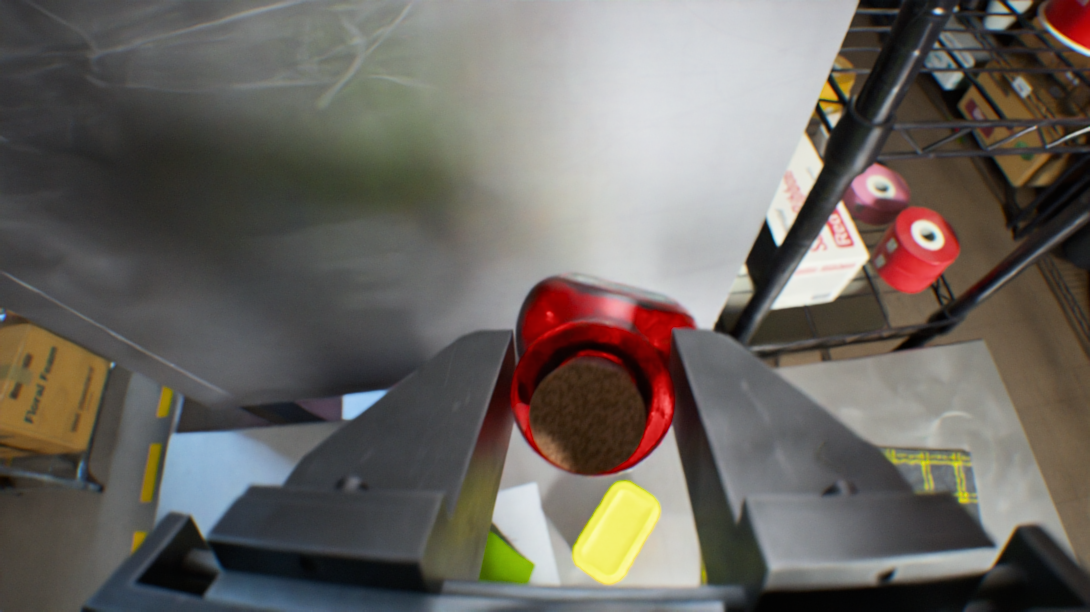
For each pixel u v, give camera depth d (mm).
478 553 93
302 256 346
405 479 85
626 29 217
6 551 1355
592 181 310
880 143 287
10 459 1479
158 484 1441
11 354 1187
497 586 70
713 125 276
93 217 275
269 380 545
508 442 130
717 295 469
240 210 294
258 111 231
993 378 533
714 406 102
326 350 490
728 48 230
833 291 594
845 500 67
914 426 517
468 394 109
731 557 74
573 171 301
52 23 169
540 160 289
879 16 2330
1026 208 1561
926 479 486
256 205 292
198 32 188
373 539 64
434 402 107
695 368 116
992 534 456
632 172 306
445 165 285
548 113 258
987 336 1481
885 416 525
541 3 202
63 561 1333
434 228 336
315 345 477
